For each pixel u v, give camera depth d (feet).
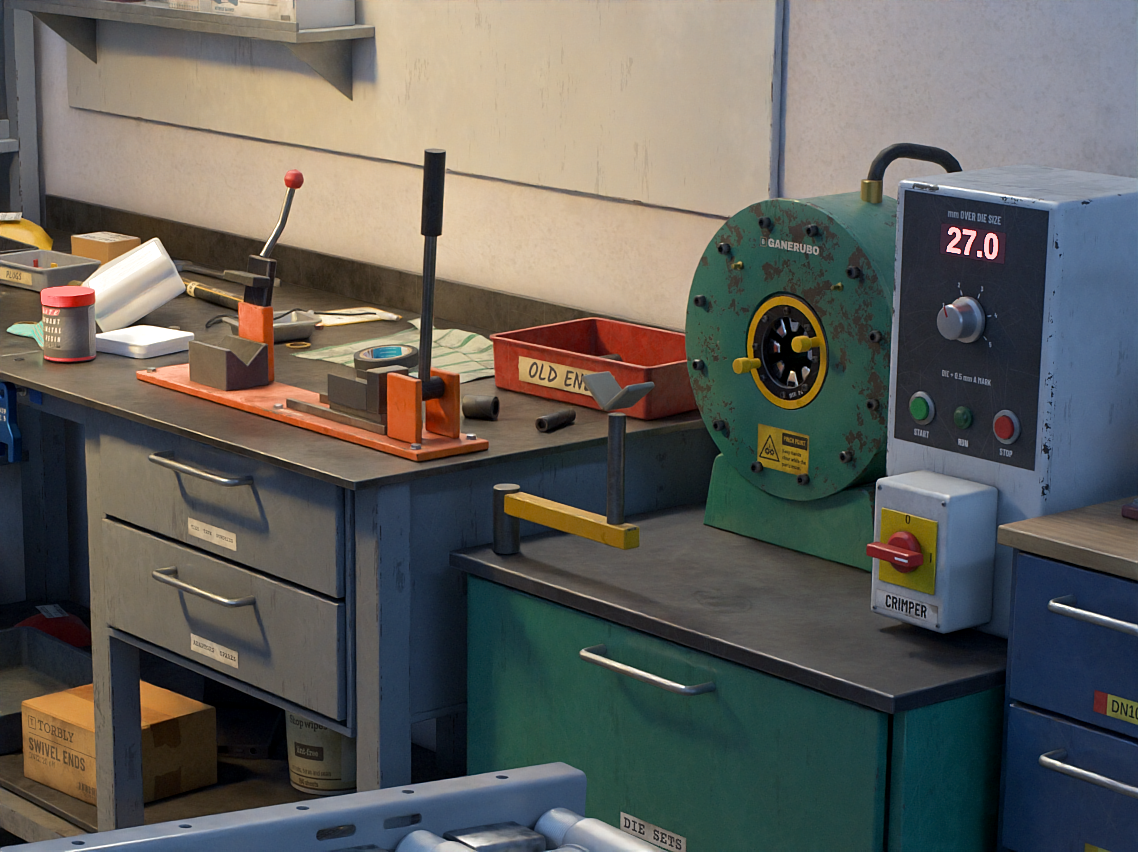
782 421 11.785
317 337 14.547
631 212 13.774
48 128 17.861
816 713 10.479
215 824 9.089
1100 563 9.822
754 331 11.827
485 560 11.858
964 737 10.387
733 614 11.083
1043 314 10.311
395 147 15.049
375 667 12.097
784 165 12.922
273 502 12.407
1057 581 10.002
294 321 14.696
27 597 18.634
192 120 16.497
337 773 14.839
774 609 11.137
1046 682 10.117
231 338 13.435
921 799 10.333
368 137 15.218
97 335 14.308
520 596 11.728
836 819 10.487
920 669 10.403
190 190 16.728
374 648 12.081
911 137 12.302
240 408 13.000
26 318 15.142
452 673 12.523
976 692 10.375
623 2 13.500
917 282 10.758
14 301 15.604
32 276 15.832
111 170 17.367
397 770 12.251
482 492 12.399
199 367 13.337
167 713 14.887
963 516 10.527
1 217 17.189
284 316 14.694
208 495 12.803
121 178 17.293
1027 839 10.308
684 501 13.049
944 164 11.687
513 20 14.141
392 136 15.054
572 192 14.086
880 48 12.358
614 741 11.408
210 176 16.542
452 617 12.457
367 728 12.217
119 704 13.904
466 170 14.619
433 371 12.266
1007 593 10.661
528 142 14.203
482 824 9.552
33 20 17.792
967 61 11.991
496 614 11.872
